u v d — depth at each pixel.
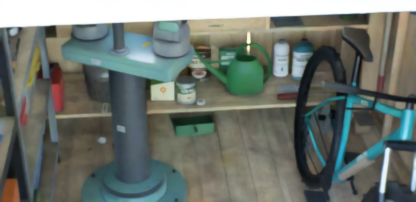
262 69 4.259
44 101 3.672
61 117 4.108
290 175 4.014
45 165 3.891
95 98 4.224
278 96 4.241
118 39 3.320
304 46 4.331
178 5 0.962
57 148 4.035
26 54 3.235
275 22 3.993
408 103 2.765
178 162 4.114
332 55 3.646
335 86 2.656
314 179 3.726
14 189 2.805
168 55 3.307
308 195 3.313
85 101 4.228
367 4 0.988
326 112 3.828
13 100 2.750
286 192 3.888
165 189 3.806
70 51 3.418
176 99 4.250
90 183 3.872
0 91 2.962
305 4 0.979
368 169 4.063
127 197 3.673
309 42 4.371
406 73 3.944
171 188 3.838
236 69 4.226
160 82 4.181
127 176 3.700
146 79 4.448
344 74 3.548
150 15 0.965
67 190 3.897
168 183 3.874
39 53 3.664
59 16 0.953
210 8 0.969
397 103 4.108
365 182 3.963
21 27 3.395
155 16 0.967
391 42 4.158
